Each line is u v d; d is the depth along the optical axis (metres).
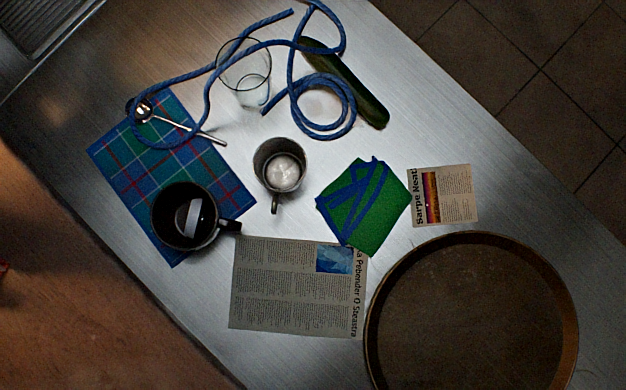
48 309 0.797
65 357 0.791
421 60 1.056
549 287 1.011
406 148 1.040
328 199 1.019
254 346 1.008
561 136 1.955
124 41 1.063
